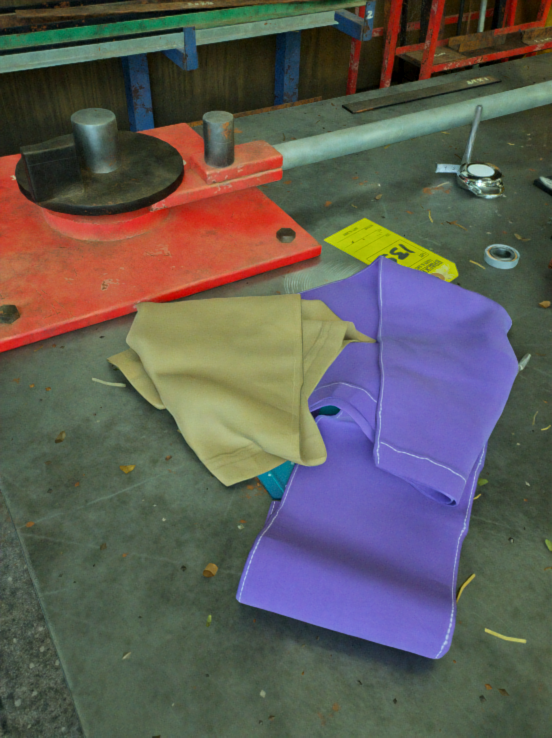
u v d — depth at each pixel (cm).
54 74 238.7
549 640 35.1
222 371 46.3
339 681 33.2
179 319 50.3
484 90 92.1
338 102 87.5
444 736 31.5
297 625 35.2
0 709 114.2
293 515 39.4
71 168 54.6
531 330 54.0
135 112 254.0
